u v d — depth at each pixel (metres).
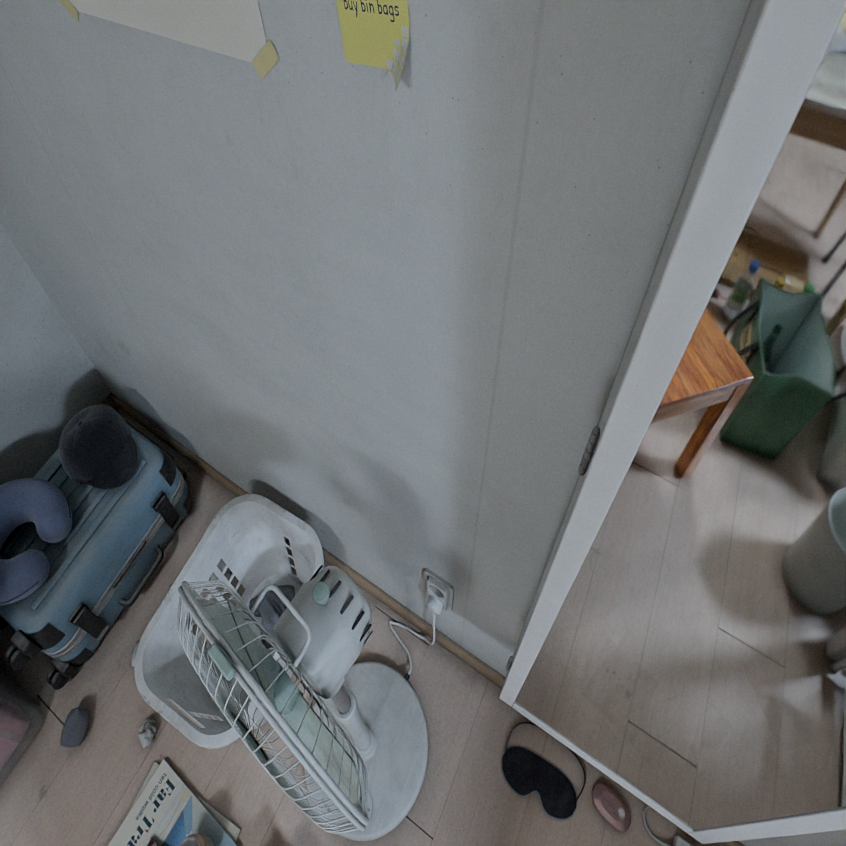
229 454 1.403
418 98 0.434
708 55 0.307
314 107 0.501
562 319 0.494
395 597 1.364
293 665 0.580
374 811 1.156
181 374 1.216
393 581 1.288
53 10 0.631
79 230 1.022
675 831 1.154
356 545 1.274
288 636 0.643
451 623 1.242
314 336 0.769
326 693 0.650
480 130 0.421
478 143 0.429
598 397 0.530
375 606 1.430
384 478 0.941
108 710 1.301
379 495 1.002
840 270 0.228
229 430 1.273
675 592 0.448
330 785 0.515
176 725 1.036
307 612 0.656
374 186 0.522
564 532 0.485
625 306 0.447
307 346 0.799
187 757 1.246
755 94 0.205
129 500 1.349
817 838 0.876
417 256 0.550
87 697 1.317
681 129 0.340
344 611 0.665
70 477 1.364
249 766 1.235
